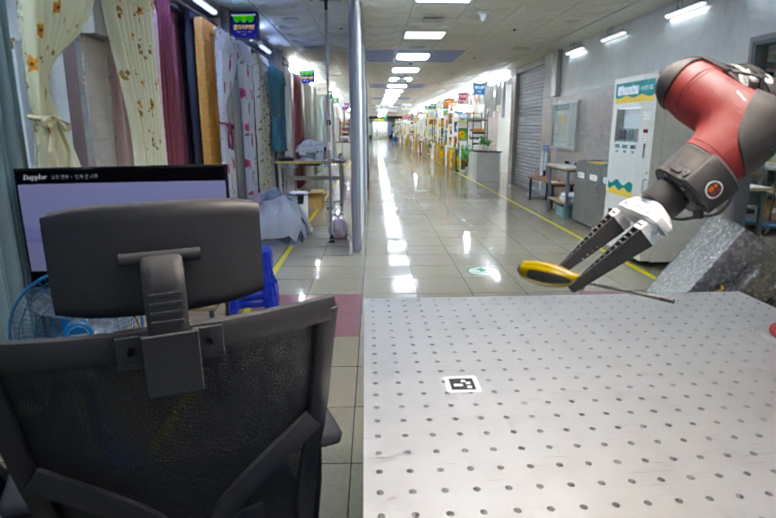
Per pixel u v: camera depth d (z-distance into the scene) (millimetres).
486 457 879
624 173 5201
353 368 2889
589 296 1726
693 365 1212
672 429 952
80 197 2317
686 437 925
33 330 2576
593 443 914
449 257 5371
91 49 3087
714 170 644
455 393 1096
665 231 669
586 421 985
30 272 2379
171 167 2318
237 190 6527
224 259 726
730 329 1435
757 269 2191
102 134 3234
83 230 645
